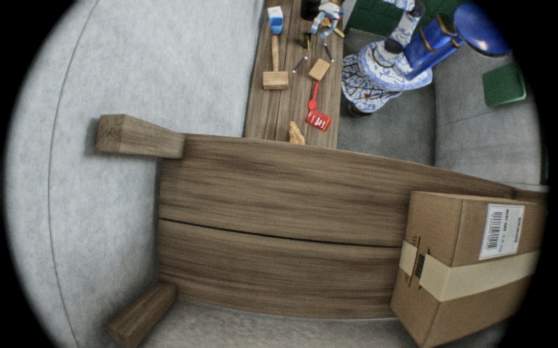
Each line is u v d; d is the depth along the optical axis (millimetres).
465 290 240
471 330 244
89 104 201
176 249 402
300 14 1104
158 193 418
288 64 1147
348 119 1965
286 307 402
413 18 765
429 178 382
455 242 240
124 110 274
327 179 388
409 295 329
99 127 212
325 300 399
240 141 388
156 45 306
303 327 392
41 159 143
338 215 390
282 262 398
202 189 394
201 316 383
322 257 395
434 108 1927
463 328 244
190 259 402
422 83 1244
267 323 396
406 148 1961
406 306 330
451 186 381
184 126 494
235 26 705
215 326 361
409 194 384
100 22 168
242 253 399
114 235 284
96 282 235
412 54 1155
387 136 1962
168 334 307
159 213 399
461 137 1525
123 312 272
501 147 1043
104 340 228
